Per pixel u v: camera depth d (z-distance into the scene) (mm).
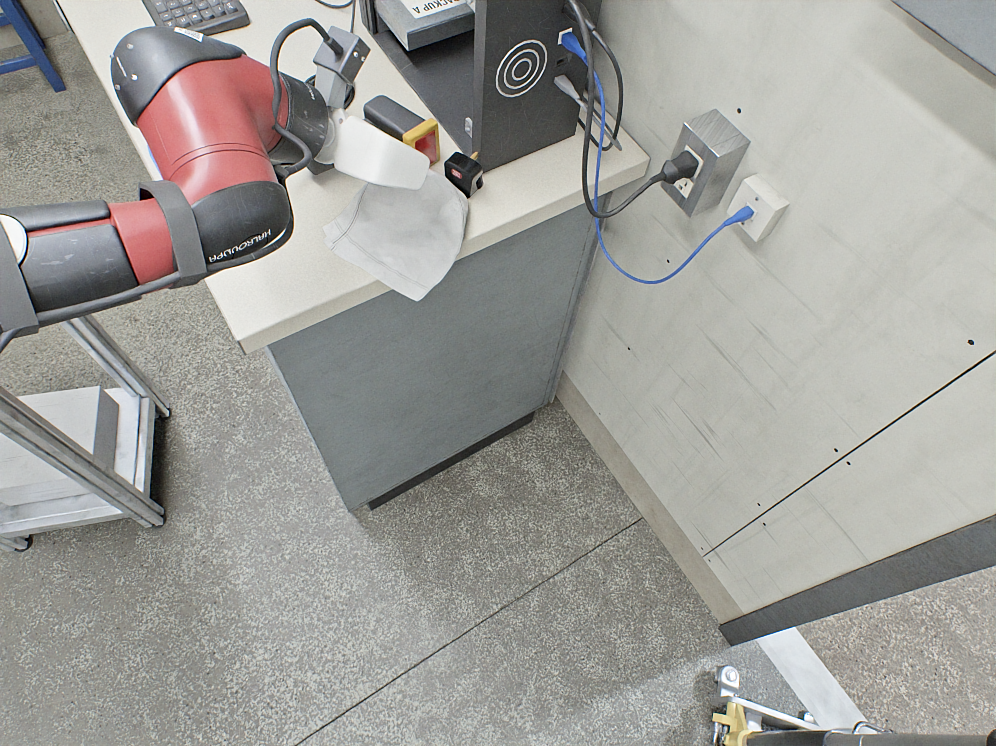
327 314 881
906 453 875
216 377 1842
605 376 1543
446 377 1284
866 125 721
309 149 630
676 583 1649
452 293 1052
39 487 1444
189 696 1472
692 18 859
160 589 1572
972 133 637
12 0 2263
